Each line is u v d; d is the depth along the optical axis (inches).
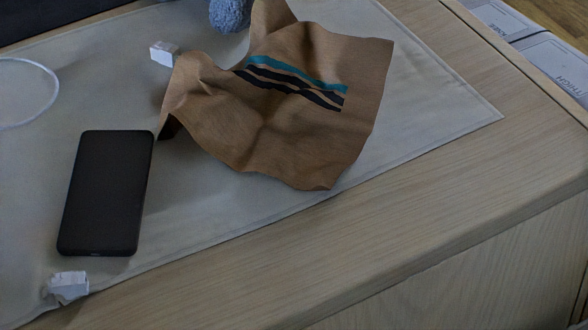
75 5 48.87
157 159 41.16
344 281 36.67
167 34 47.15
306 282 36.64
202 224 38.62
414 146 41.68
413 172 40.65
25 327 35.09
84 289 35.68
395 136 42.11
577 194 41.33
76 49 46.41
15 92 44.25
